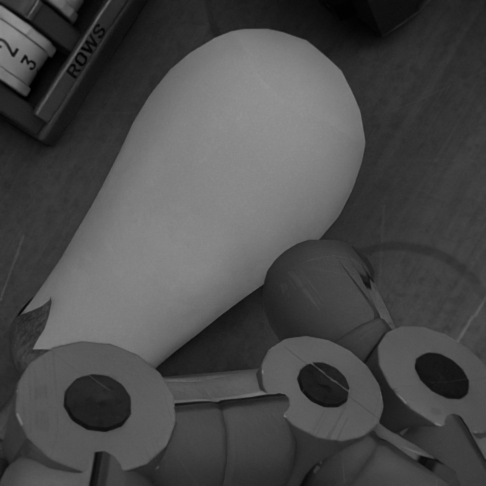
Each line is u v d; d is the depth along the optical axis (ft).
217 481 0.312
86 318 0.971
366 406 0.338
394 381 0.355
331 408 0.332
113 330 0.970
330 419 0.328
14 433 0.291
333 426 0.326
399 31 1.107
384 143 1.081
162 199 0.903
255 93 0.865
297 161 0.871
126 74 1.234
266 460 0.319
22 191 1.250
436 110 1.067
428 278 1.025
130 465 0.285
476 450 0.337
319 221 0.932
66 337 0.981
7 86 1.205
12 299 1.215
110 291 0.954
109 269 0.950
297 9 1.164
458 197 1.034
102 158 1.217
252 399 0.321
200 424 0.309
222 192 0.880
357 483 0.326
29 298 1.206
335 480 0.328
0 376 1.194
